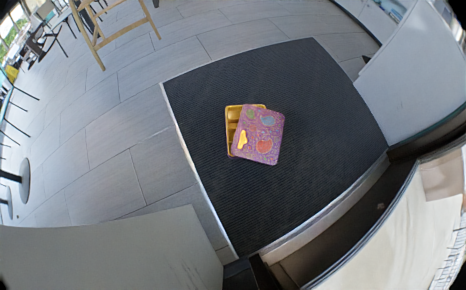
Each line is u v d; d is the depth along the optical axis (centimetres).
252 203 67.4
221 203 67.5
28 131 78.7
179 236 36.9
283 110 80.1
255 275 43.4
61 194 65.4
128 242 18.0
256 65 88.6
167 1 117.5
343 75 89.2
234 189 69.2
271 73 87.0
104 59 94.6
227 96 82.2
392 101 61.7
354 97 84.1
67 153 73.1
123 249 16.1
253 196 68.3
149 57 91.9
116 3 76.6
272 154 68.3
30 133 78.0
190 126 77.4
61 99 85.9
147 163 72.1
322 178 70.1
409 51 35.7
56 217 60.5
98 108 81.5
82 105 82.8
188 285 25.5
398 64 47.1
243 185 69.7
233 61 89.4
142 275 16.2
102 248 12.7
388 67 54.7
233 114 78.8
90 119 79.4
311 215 65.3
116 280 11.4
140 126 77.5
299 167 71.8
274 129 71.6
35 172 68.0
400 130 62.0
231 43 94.2
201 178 70.5
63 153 73.0
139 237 21.3
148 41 97.3
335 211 64.8
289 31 100.2
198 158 73.0
